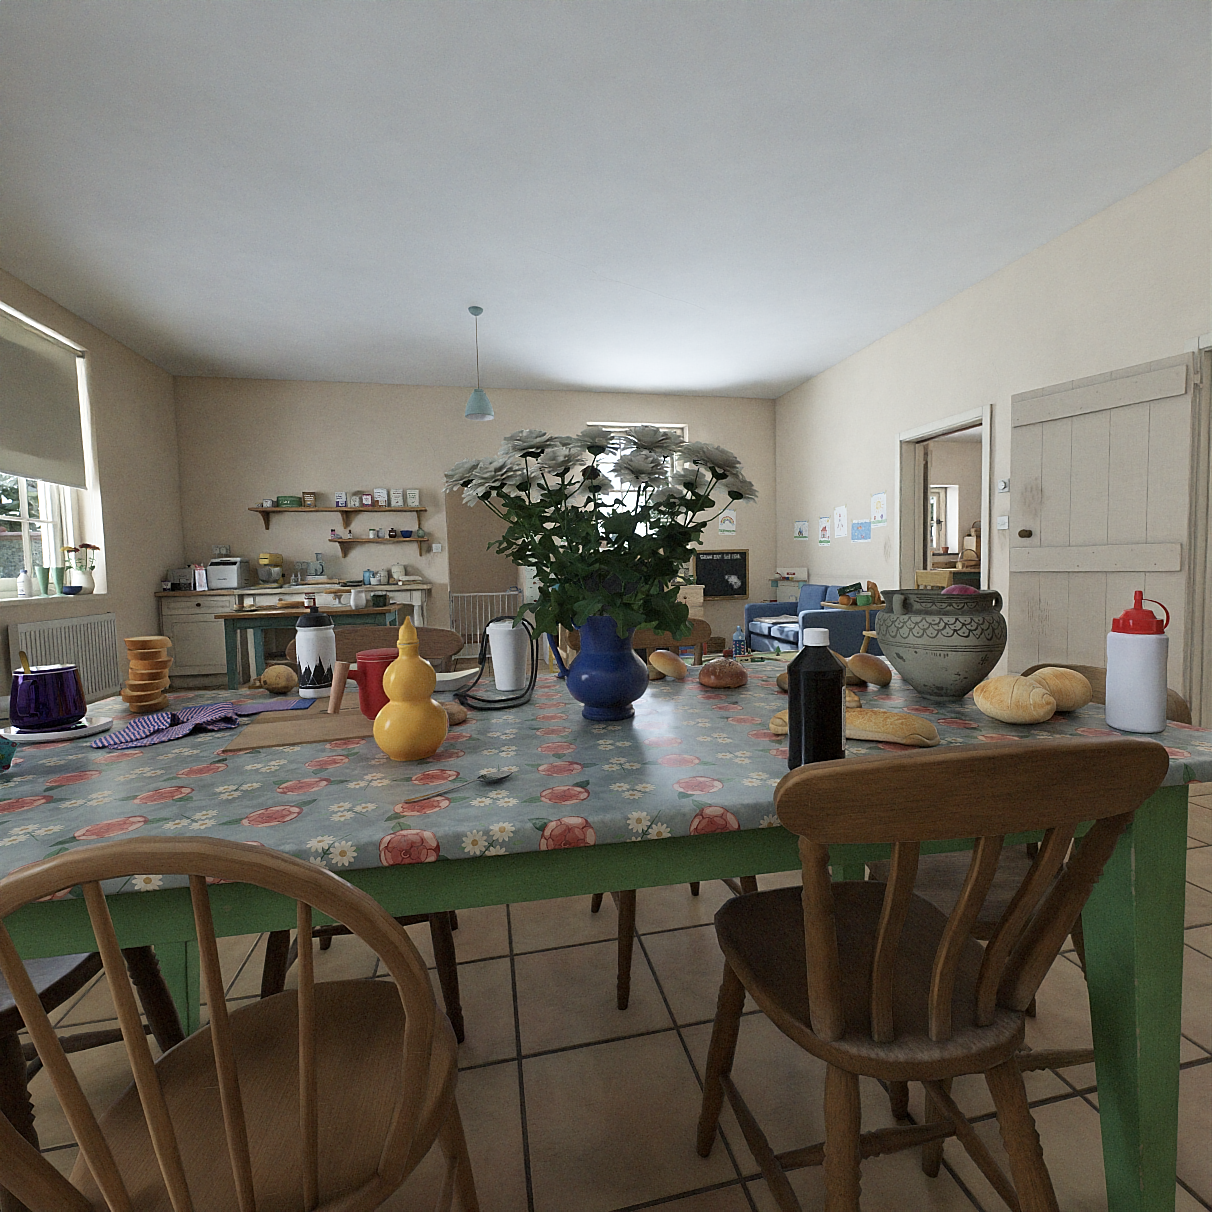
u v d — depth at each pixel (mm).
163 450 5642
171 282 4007
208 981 488
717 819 663
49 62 2276
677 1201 981
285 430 6105
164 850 453
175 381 5876
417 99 2496
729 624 7245
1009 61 2373
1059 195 3266
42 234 3413
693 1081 1207
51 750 939
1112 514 3260
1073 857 716
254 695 1326
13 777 815
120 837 620
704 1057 1265
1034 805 620
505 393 6548
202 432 5948
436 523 6464
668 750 867
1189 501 2998
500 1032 1346
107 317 4525
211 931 482
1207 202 2932
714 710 1096
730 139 2775
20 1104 822
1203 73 2455
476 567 7765
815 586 6013
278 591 5538
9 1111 812
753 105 2571
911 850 623
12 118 2548
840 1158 710
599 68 2361
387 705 855
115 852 448
